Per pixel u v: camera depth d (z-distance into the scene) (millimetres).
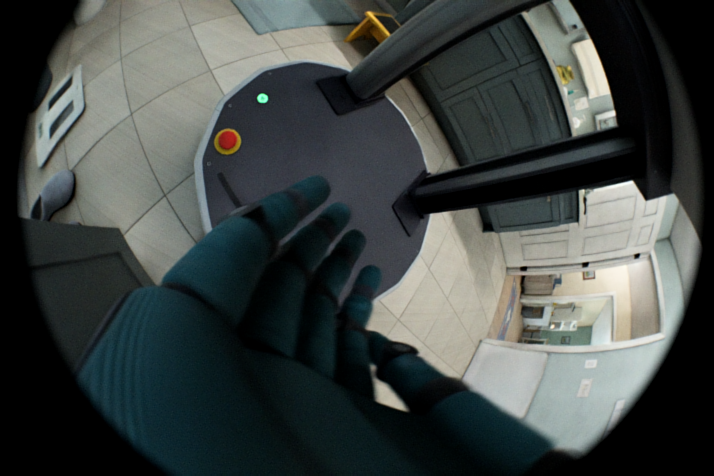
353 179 422
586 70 520
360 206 422
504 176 324
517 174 299
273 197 56
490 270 1532
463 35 251
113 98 212
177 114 381
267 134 321
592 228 941
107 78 172
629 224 582
